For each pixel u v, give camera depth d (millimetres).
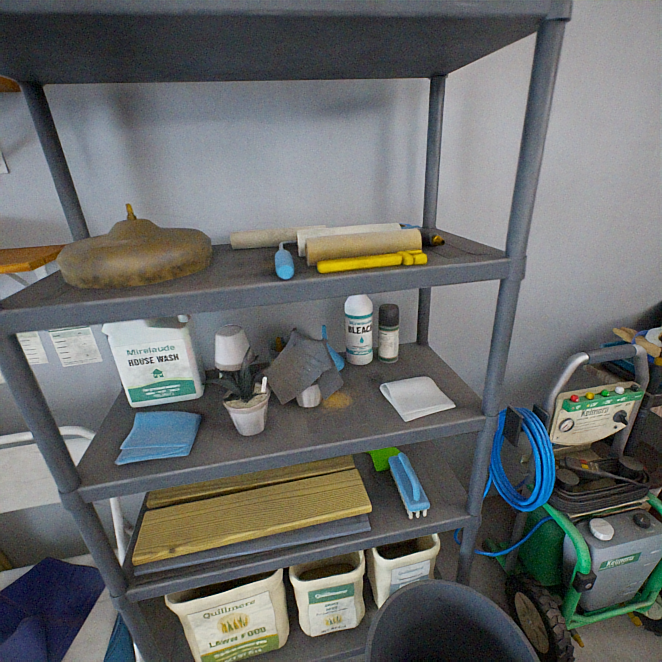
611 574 1047
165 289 617
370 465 1162
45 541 1342
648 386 1117
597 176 1189
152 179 948
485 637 973
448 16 517
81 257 625
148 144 916
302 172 1011
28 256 836
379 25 534
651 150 1190
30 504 980
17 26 471
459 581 1107
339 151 1008
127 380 904
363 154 1023
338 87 947
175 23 488
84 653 875
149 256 636
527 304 1338
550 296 1344
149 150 921
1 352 575
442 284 683
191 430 824
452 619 1021
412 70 816
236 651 1090
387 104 985
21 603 977
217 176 974
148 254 637
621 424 1138
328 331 1224
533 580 1166
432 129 932
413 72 836
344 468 1097
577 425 1099
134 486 730
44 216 934
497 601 1331
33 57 594
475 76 999
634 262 1357
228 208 1011
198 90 891
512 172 1128
